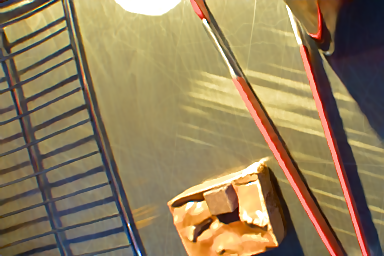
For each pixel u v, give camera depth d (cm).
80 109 26.7
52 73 27.1
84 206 27.2
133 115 25.9
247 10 24.1
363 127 23.2
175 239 25.9
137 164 26.1
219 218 22.7
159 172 25.8
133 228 26.5
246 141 24.6
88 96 25.7
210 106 24.9
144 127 25.8
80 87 25.3
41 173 26.4
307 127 23.9
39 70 27.3
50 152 27.5
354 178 23.5
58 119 27.2
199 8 22.4
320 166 23.8
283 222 23.9
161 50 25.3
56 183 27.6
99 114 26.4
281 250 24.6
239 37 24.3
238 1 24.2
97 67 26.3
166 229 26.0
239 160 24.8
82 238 27.4
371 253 23.6
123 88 26.0
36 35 27.2
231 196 21.7
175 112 25.4
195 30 24.8
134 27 25.6
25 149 28.0
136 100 25.8
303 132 23.9
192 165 25.4
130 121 26.0
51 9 26.8
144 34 25.5
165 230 26.0
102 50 26.1
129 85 25.9
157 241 26.2
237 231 22.5
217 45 22.4
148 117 25.8
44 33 27.0
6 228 28.7
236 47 24.4
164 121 25.6
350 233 23.7
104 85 26.2
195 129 25.2
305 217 24.2
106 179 26.6
